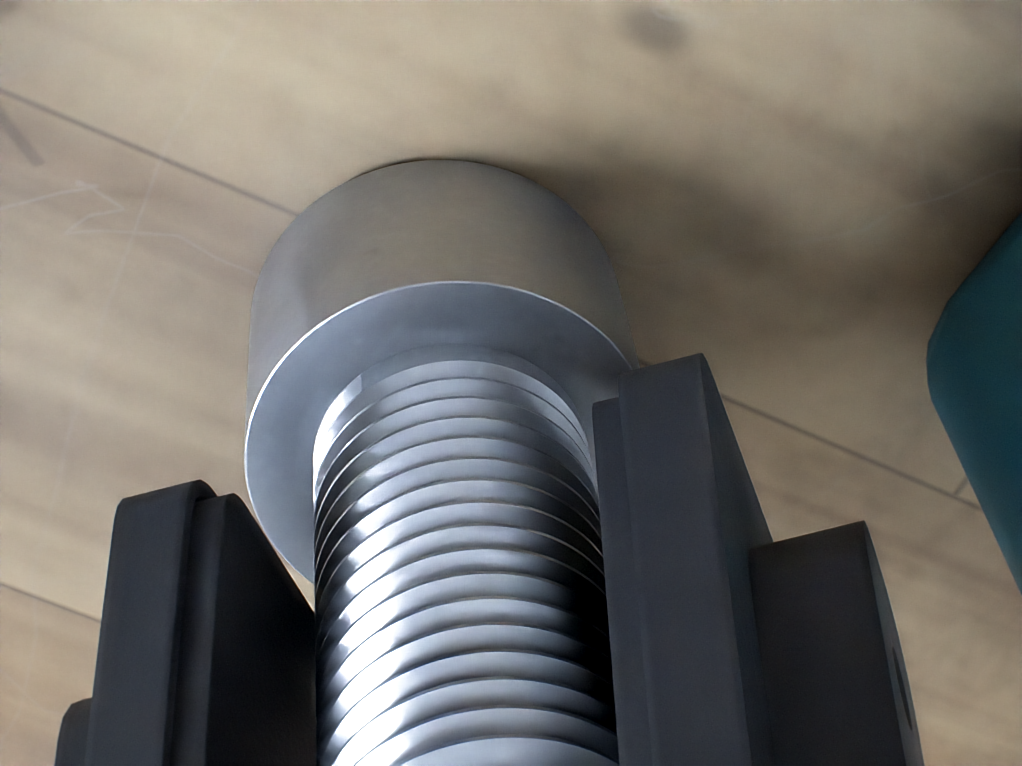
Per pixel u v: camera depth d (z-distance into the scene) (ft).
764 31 0.525
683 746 0.344
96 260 0.541
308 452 0.498
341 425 0.483
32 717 0.618
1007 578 0.623
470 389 0.473
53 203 0.532
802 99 0.535
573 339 0.488
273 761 0.414
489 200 0.517
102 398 0.563
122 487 0.578
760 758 0.350
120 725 0.386
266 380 0.487
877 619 0.382
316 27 0.514
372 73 0.522
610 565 0.382
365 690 0.397
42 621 0.600
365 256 0.495
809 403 0.584
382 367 0.484
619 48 0.524
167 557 0.414
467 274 0.481
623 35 0.522
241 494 0.583
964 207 0.556
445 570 0.416
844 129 0.541
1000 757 0.662
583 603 0.416
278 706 0.426
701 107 0.534
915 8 0.525
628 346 0.504
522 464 0.447
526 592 0.411
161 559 0.414
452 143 0.533
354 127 0.529
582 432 0.494
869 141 0.543
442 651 0.395
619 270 0.557
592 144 0.537
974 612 0.629
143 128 0.523
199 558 0.417
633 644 0.367
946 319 0.548
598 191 0.544
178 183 0.532
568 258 0.510
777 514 0.603
